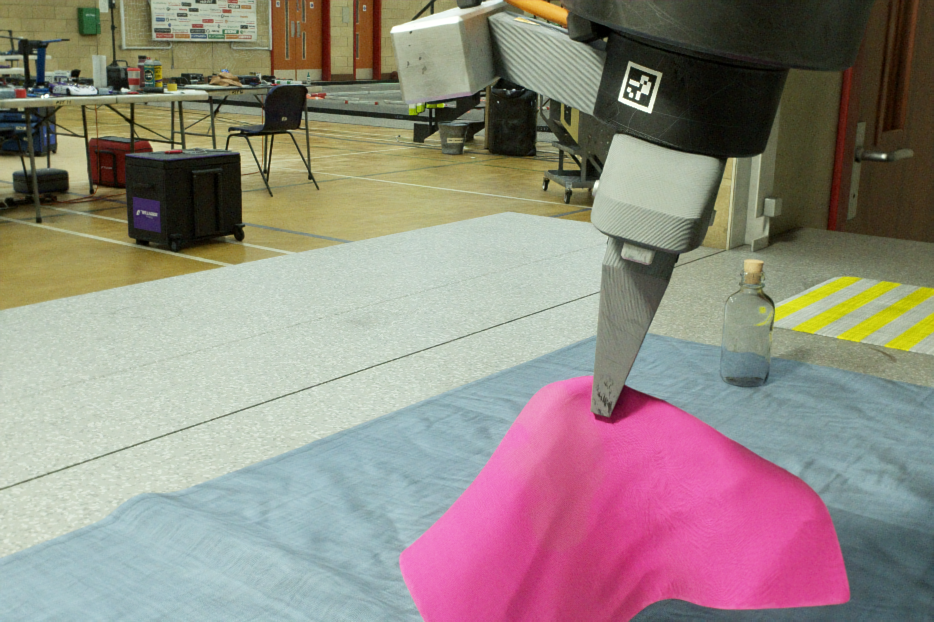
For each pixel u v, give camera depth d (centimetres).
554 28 39.3
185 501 65.8
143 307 111.6
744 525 40.6
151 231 602.3
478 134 1323.4
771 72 35.6
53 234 639.2
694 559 41.6
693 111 35.5
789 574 40.3
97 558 58.9
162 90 733.5
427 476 70.6
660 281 37.9
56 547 60.0
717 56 34.7
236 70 2344.0
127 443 75.3
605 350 40.6
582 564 43.2
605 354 40.7
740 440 78.4
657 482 42.2
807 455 76.0
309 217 718.0
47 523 63.0
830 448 77.4
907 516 66.6
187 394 85.6
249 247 615.7
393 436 77.4
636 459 42.6
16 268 549.2
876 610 55.4
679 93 35.4
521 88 1122.4
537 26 38.7
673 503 41.9
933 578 58.8
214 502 66.1
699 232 34.8
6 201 730.0
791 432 80.3
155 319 107.1
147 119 1423.4
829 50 33.8
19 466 71.0
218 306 112.7
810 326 109.8
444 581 41.7
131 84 746.1
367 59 2685.1
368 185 871.8
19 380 88.0
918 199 224.5
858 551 61.6
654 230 34.4
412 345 100.5
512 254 142.9
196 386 87.6
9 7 1919.1
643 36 33.5
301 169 959.9
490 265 135.8
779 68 35.7
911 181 218.2
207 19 2245.7
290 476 70.2
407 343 101.1
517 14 40.0
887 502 68.5
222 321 107.0
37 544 60.3
